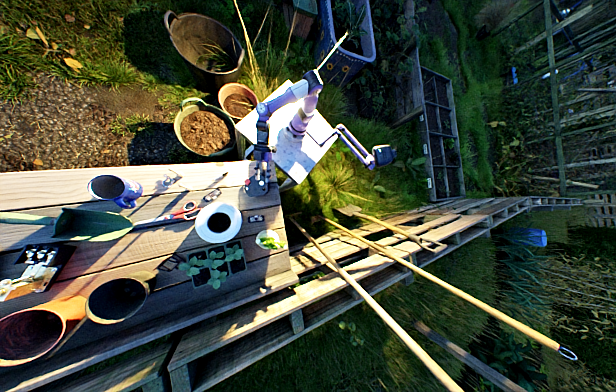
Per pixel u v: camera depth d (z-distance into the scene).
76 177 0.527
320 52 1.664
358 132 1.968
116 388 0.417
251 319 0.590
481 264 3.217
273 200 0.792
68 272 0.505
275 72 1.627
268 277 0.753
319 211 1.733
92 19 1.124
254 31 1.625
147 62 1.240
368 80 2.225
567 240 5.805
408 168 2.394
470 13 3.936
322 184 1.738
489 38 4.231
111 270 0.543
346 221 1.854
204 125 1.166
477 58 3.858
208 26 1.212
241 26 1.513
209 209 0.586
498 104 4.215
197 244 0.650
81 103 1.083
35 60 1.014
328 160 1.857
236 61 1.379
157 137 1.237
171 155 1.264
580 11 3.805
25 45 0.996
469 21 3.783
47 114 1.017
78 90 1.082
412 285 2.248
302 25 1.610
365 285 0.859
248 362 0.546
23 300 0.465
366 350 1.817
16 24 0.972
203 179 0.678
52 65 1.026
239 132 0.868
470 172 3.033
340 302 0.759
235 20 1.556
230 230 0.610
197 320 0.545
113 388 0.419
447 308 2.523
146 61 1.243
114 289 0.523
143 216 0.587
